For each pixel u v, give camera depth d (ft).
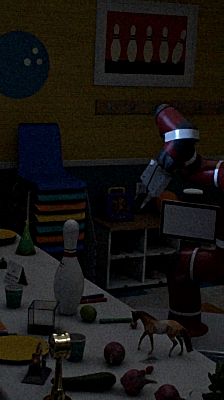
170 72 19.968
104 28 18.900
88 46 18.825
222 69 20.699
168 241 20.139
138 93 19.689
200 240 11.045
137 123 19.840
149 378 8.589
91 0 18.634
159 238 20.521
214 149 21.070
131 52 19.354
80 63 18.814
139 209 20.353
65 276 10.190
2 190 18.523
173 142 9.180
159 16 19.519
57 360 7.593
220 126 21.017
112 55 19.134
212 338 11.114
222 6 20.328
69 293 10.211
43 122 18.669
